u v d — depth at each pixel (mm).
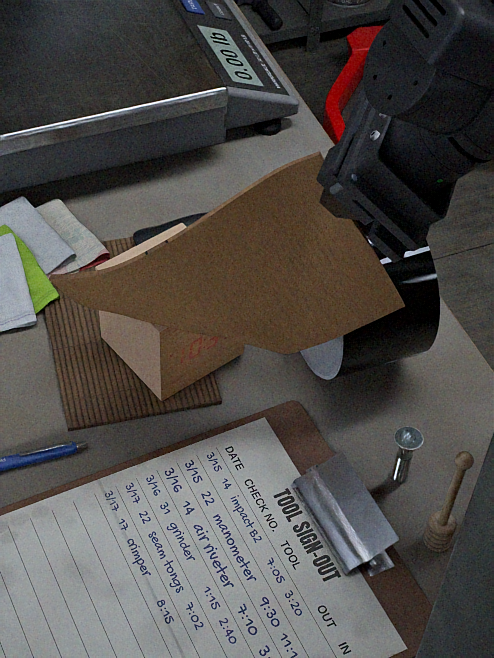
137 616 776
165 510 833
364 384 924
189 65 1052
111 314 894
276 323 814
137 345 880
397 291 815
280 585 796
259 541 819
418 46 587
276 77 1137
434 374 934
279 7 2779
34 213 1019
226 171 1092
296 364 935
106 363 921
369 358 865
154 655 758
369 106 715
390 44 616
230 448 872
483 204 2451
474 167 676
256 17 2747
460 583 441
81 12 1102
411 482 862
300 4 2800
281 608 784
